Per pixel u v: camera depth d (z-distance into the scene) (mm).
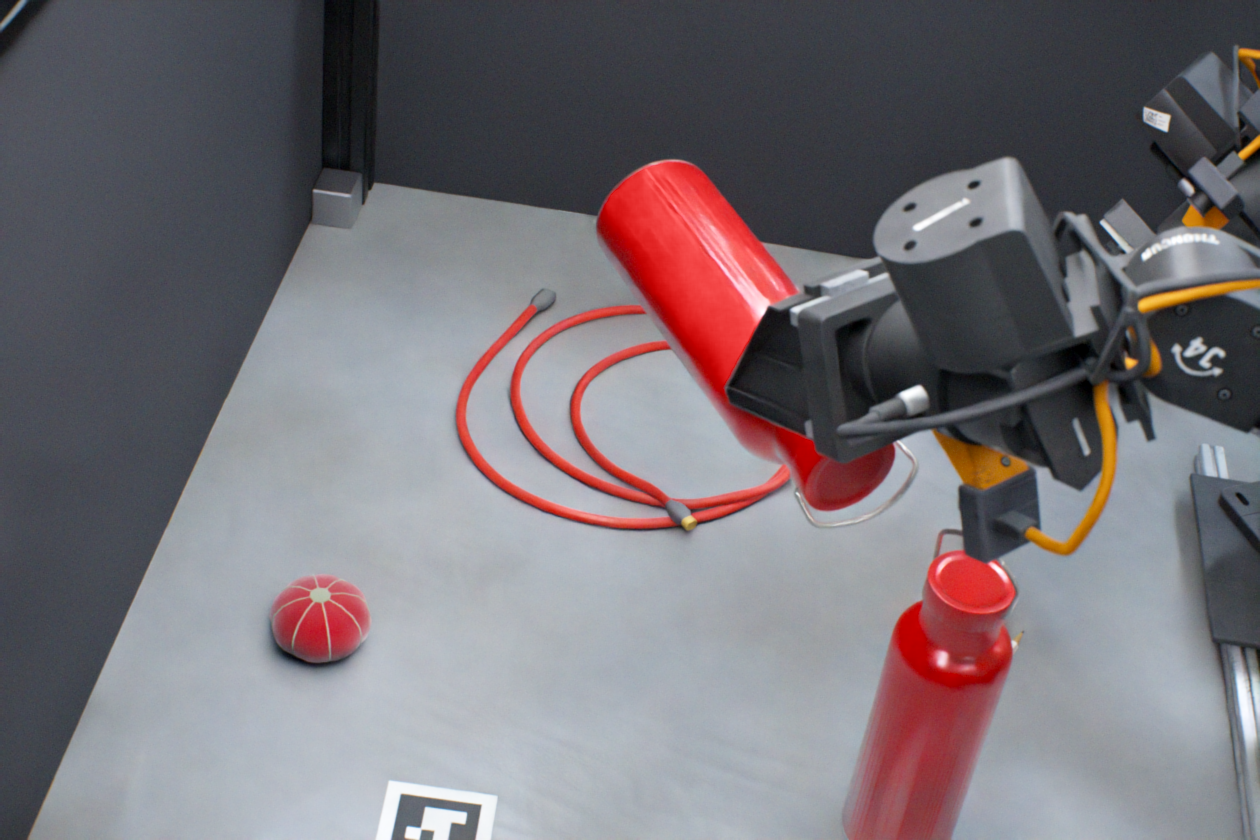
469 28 1639
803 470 943
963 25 1579
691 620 1363
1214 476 1522
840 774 1266
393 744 1246
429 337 1583
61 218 1048
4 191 955
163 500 1357
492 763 1243
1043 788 1273
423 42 1653
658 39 1624
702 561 1411
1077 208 1675
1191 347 771
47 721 1160
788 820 1231
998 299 759
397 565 1374
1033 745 1302
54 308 1062
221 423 1473
